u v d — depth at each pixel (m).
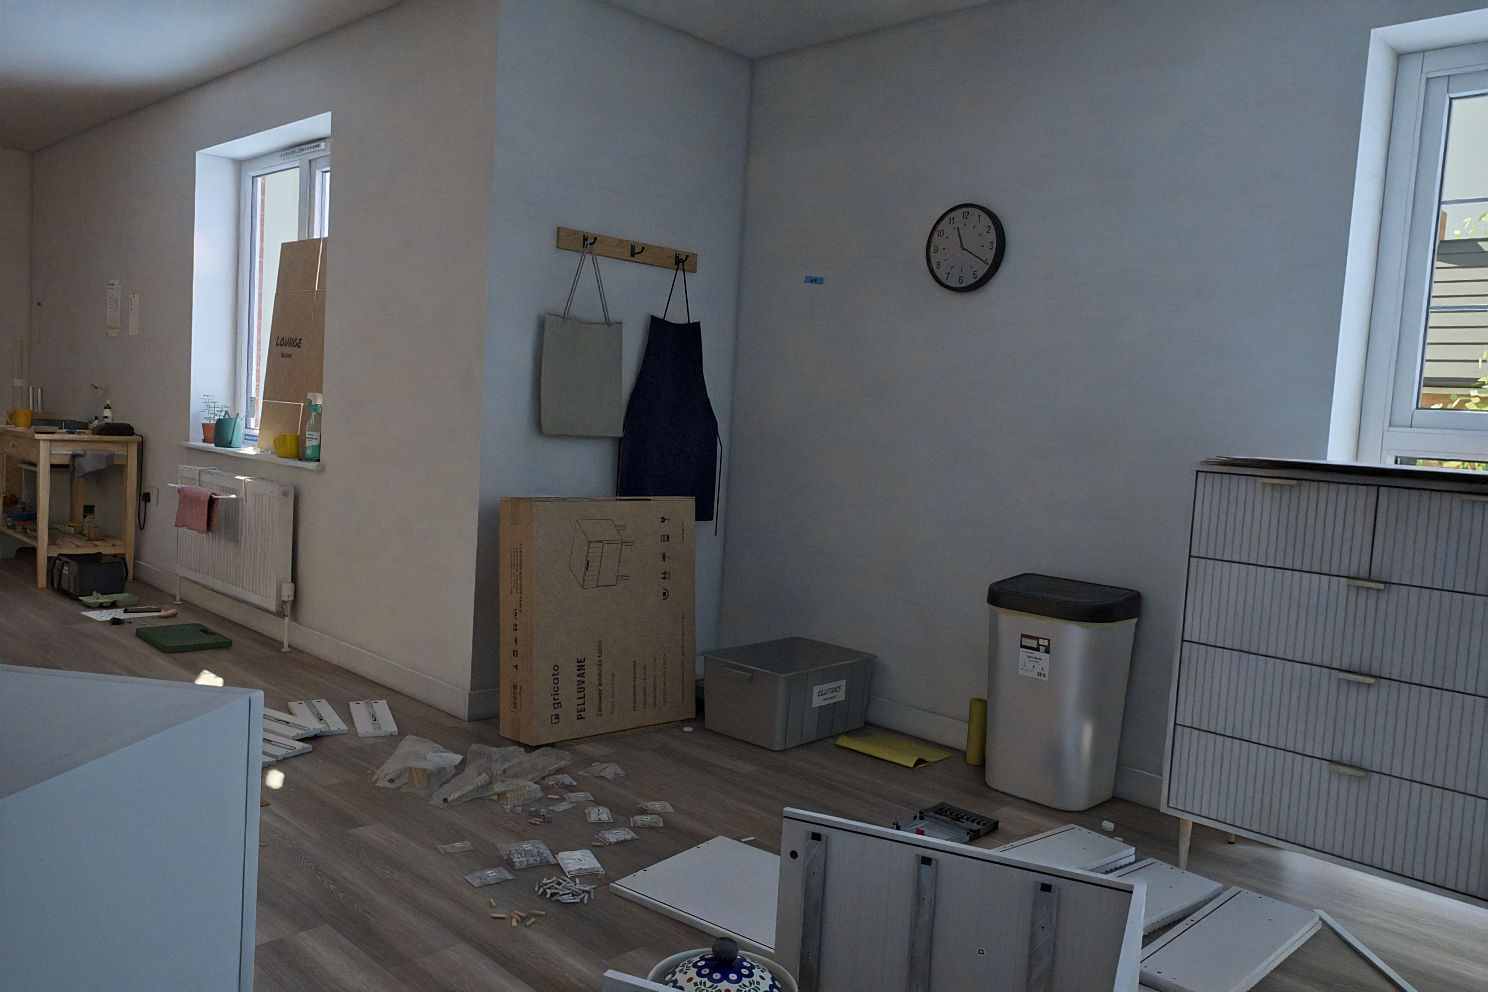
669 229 4.063
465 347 3.638
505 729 3.472
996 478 3.555
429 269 3.789
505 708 3.472
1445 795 2.314
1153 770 3.207
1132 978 1.453
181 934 0.986
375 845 2.604
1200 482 2.649
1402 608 2.363
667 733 3.627
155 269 5.592
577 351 3.737
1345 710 2.441
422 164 3.814
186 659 4.212
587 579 3.481
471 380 3.615
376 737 3.406
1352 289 2.899
